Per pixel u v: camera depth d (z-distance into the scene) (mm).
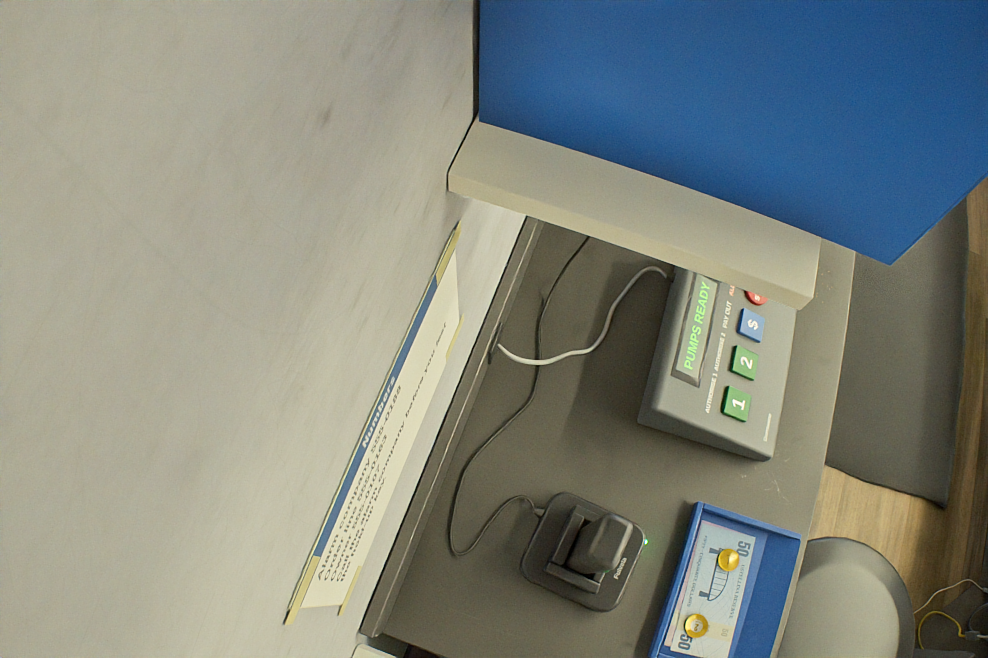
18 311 107
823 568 961
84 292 124
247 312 201
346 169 236
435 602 717
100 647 166
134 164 126
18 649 129
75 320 124
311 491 331
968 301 1861
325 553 394
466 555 736
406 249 351
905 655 910
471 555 736
